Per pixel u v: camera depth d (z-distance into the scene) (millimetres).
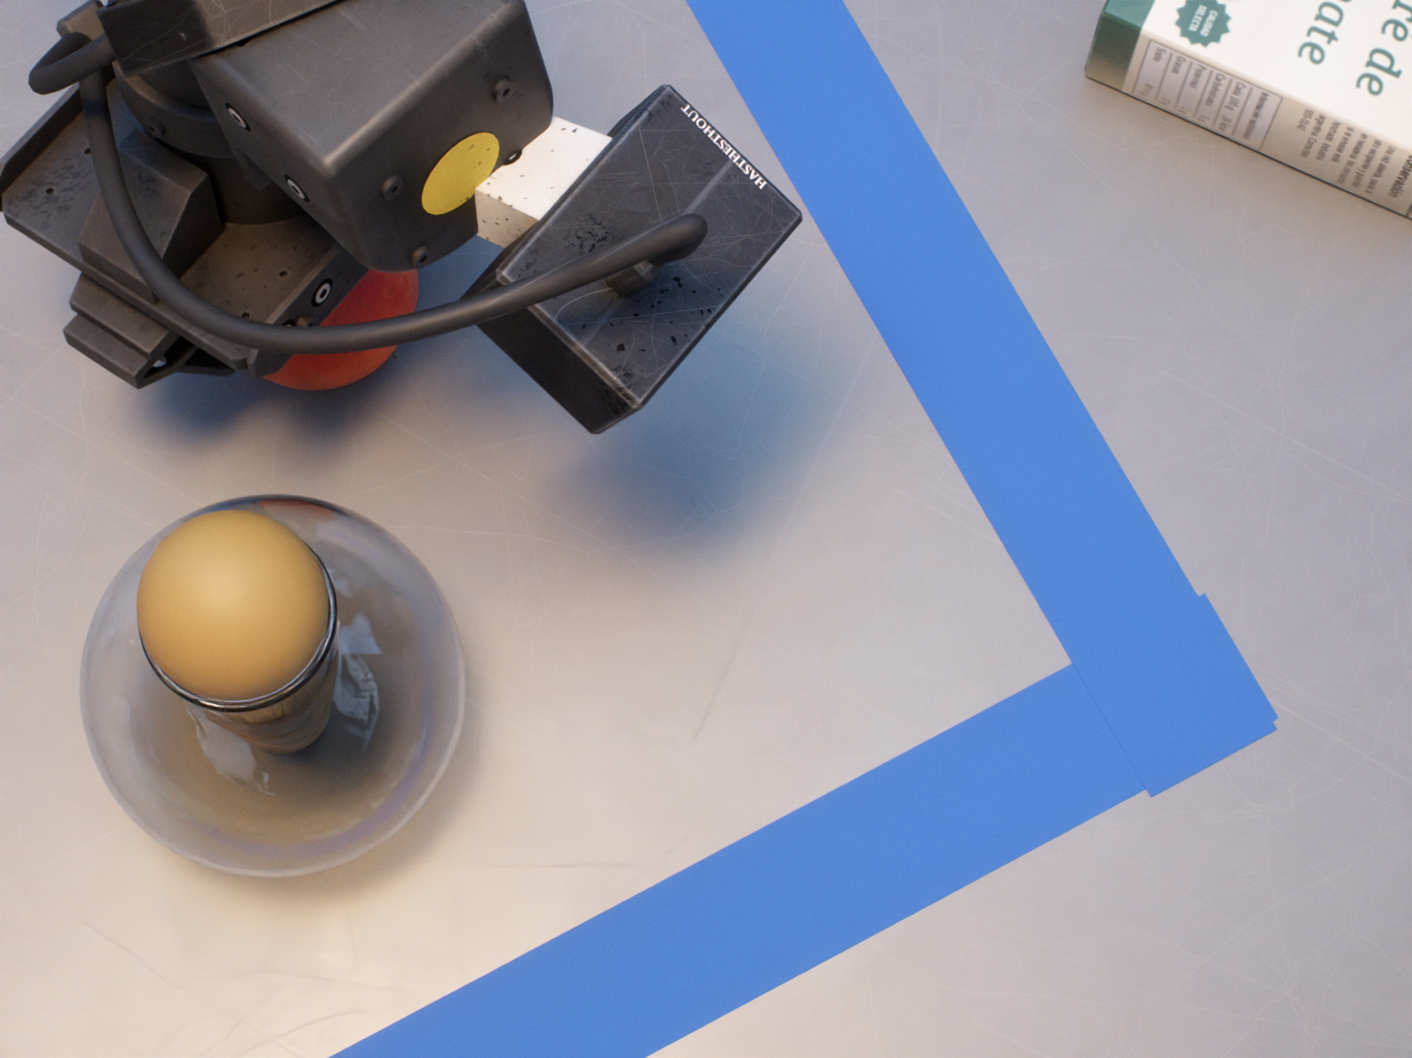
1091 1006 912
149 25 764
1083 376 958
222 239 871
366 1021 911
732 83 981
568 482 950
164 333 873
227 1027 911
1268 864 921
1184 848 923
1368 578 942
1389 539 945
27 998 913
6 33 985
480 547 945
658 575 943
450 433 954
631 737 931
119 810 926
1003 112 978
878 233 968
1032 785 927
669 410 955
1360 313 962
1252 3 939
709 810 926
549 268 781
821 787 927
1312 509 947
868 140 976
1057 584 942
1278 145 962
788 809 926
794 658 937
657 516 947
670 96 800
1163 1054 908
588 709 933
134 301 866
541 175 795
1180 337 960
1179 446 952
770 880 921
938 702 933
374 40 758
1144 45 944
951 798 926
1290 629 938
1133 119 978
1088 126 977
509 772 929
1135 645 937
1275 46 936
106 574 943
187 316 771
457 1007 912
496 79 772
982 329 961
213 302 862
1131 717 932
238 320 765
